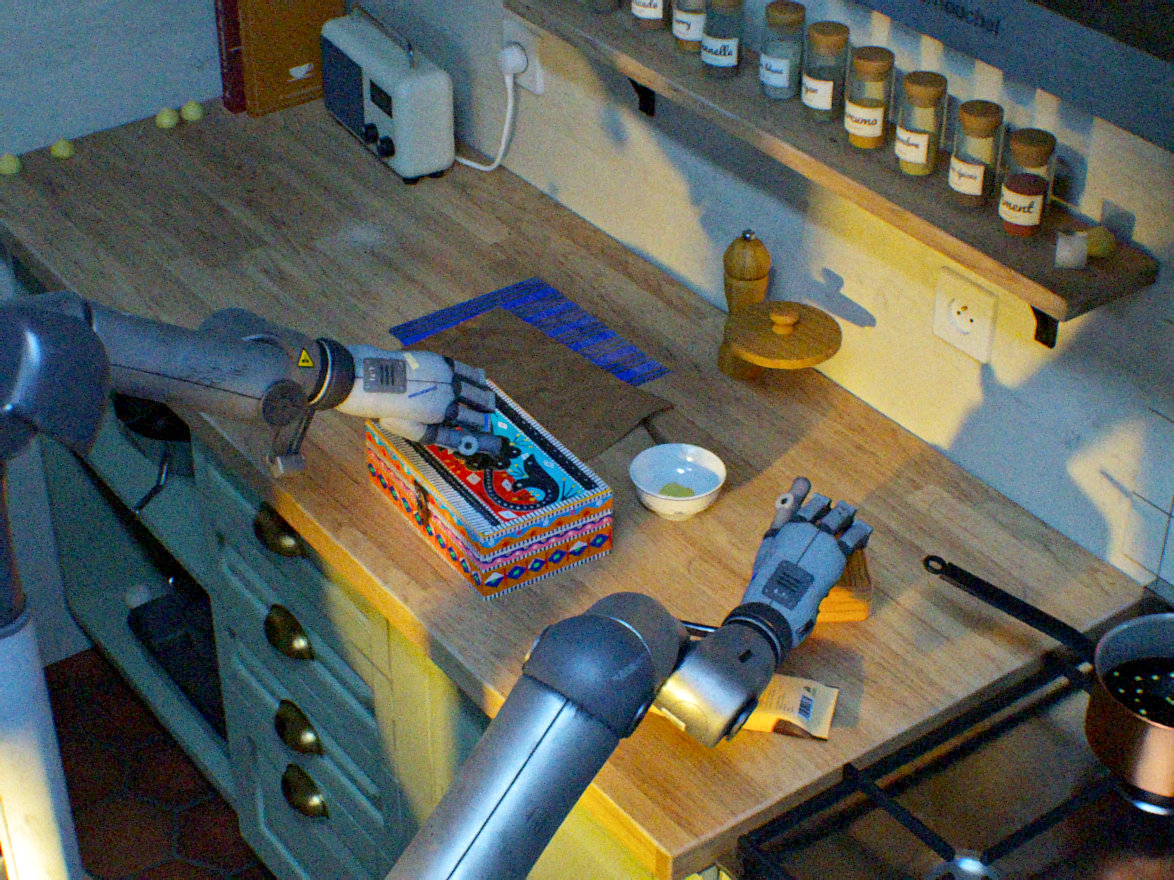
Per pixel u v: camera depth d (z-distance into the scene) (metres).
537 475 2.104
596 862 2.000
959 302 2.179
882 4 1.381
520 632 2.028
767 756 1.887
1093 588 2.091
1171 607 2.032
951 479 2.244
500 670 1.982
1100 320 2.022
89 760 3.172
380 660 2.261
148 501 2.881
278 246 2.652
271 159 2.852
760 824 1.845
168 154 2.863
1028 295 1.904
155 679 3.134
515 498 2.072
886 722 1.925
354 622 2.285
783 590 1.860
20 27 2.799
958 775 1.903
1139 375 2.004
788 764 1.879
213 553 2.581
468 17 2.786
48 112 2.887
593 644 1.489
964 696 1.958
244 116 2.962
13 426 1.263
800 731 1.894
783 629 1.830
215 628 2.673
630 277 2.594
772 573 1.871
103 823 3.061
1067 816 1.860
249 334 1.818
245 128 2.931
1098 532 2.127
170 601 3.191
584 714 1.479
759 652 1.800
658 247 2.605
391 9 2.947
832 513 1.921
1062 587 2.092
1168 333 1.945
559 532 2.075
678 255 2.575
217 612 2.645
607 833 1.957
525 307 2.529
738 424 2.328
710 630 1.861
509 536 2.039
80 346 1.282
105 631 3.226
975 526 2.175
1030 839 1.836
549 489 2.084
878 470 2.257
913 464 2.267
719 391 2.383
